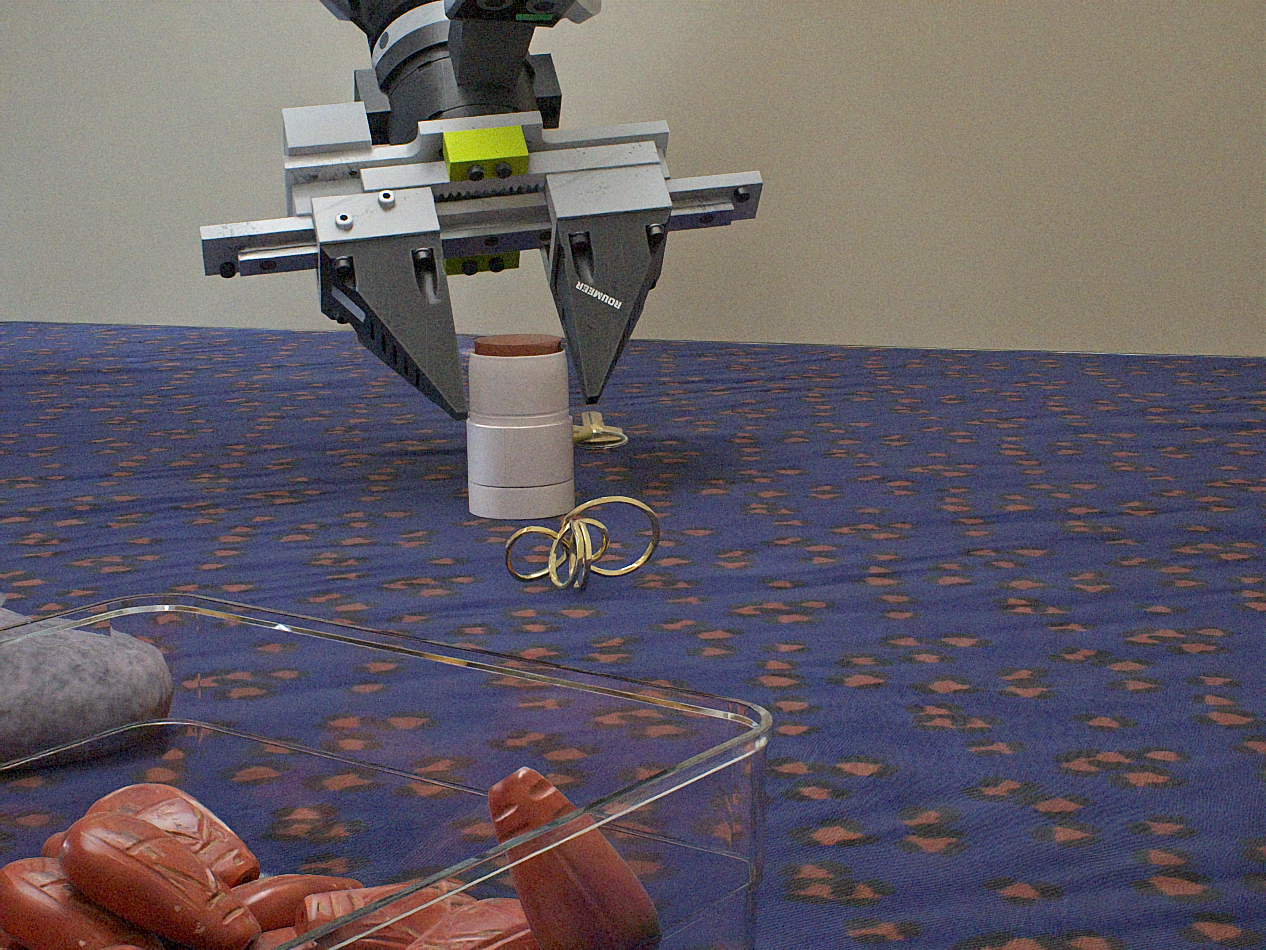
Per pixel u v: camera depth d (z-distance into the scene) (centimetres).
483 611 62.8
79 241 132.9
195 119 128.7
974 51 112.5
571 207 77.4
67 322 134.2
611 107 119.8
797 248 117.6
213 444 91.0
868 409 96.9
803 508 76.1
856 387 103.3
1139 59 109.8
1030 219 113.1
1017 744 49.9
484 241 78.7
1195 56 108.9
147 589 66.1
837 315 117.5
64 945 34.7
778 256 118.1
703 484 80.7
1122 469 82.1
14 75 132.4
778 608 62.5
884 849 43.5
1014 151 112.7
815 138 116.2
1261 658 56.5
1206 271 110.6
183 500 79.5
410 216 76.4
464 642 59.5
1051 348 113.9
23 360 118.0
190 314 131.2
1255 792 46.4
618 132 79.7
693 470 83.4
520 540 71.9
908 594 63.8
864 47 114.4
